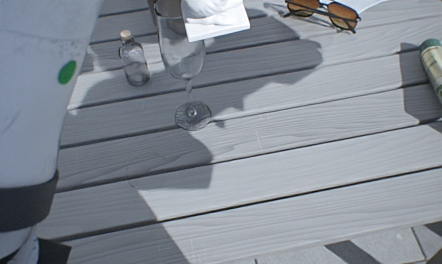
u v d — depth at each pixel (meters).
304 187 0.584
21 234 0.185
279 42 0.769
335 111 0.660
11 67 0.139
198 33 0.357
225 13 0.362
